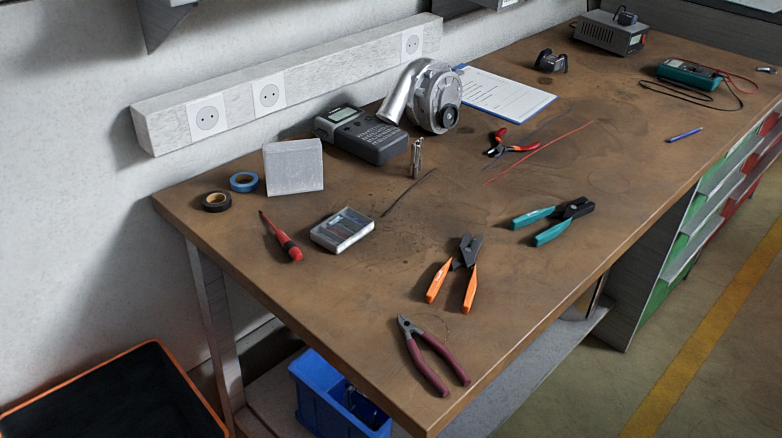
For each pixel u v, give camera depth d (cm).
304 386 142.8
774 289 237.3
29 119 99.3
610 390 194.6
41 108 99.9
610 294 200.5
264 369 182.1
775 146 262.2
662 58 189.9
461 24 175.7
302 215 115.8
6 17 90.2
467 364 88.5
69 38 98.1
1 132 97.0
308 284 100.6
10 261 108.0
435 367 87.8
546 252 110.1
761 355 209.5
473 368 87.9
